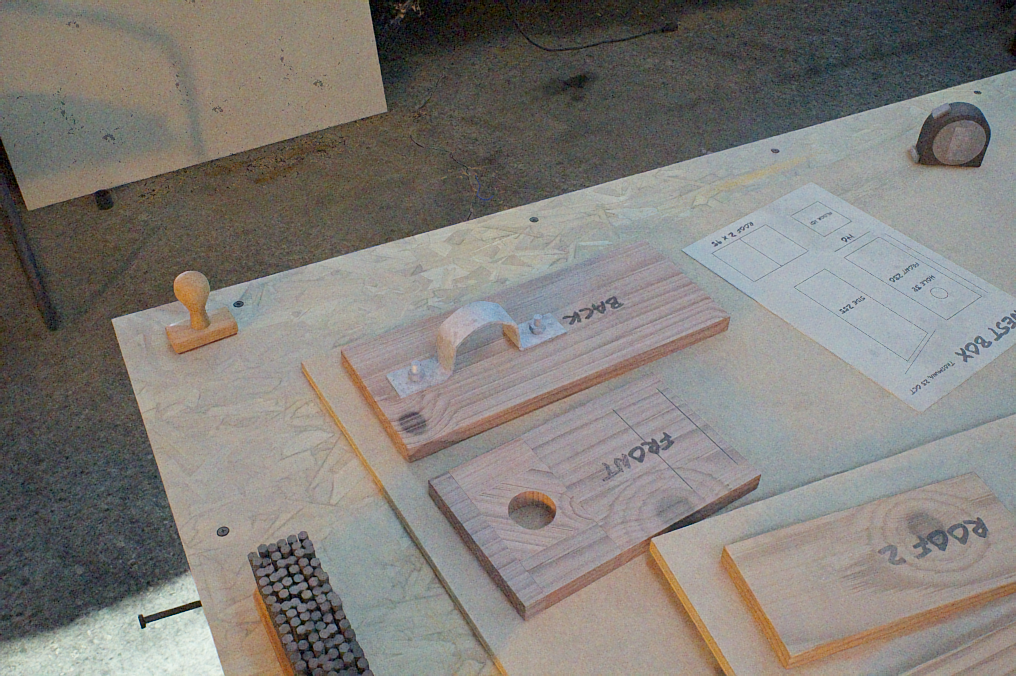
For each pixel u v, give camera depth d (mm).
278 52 2936
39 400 2256
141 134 2835
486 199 2838
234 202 2818
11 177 2891
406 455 862
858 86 3348
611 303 992
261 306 1029
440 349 915
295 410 925
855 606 716
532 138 3084
